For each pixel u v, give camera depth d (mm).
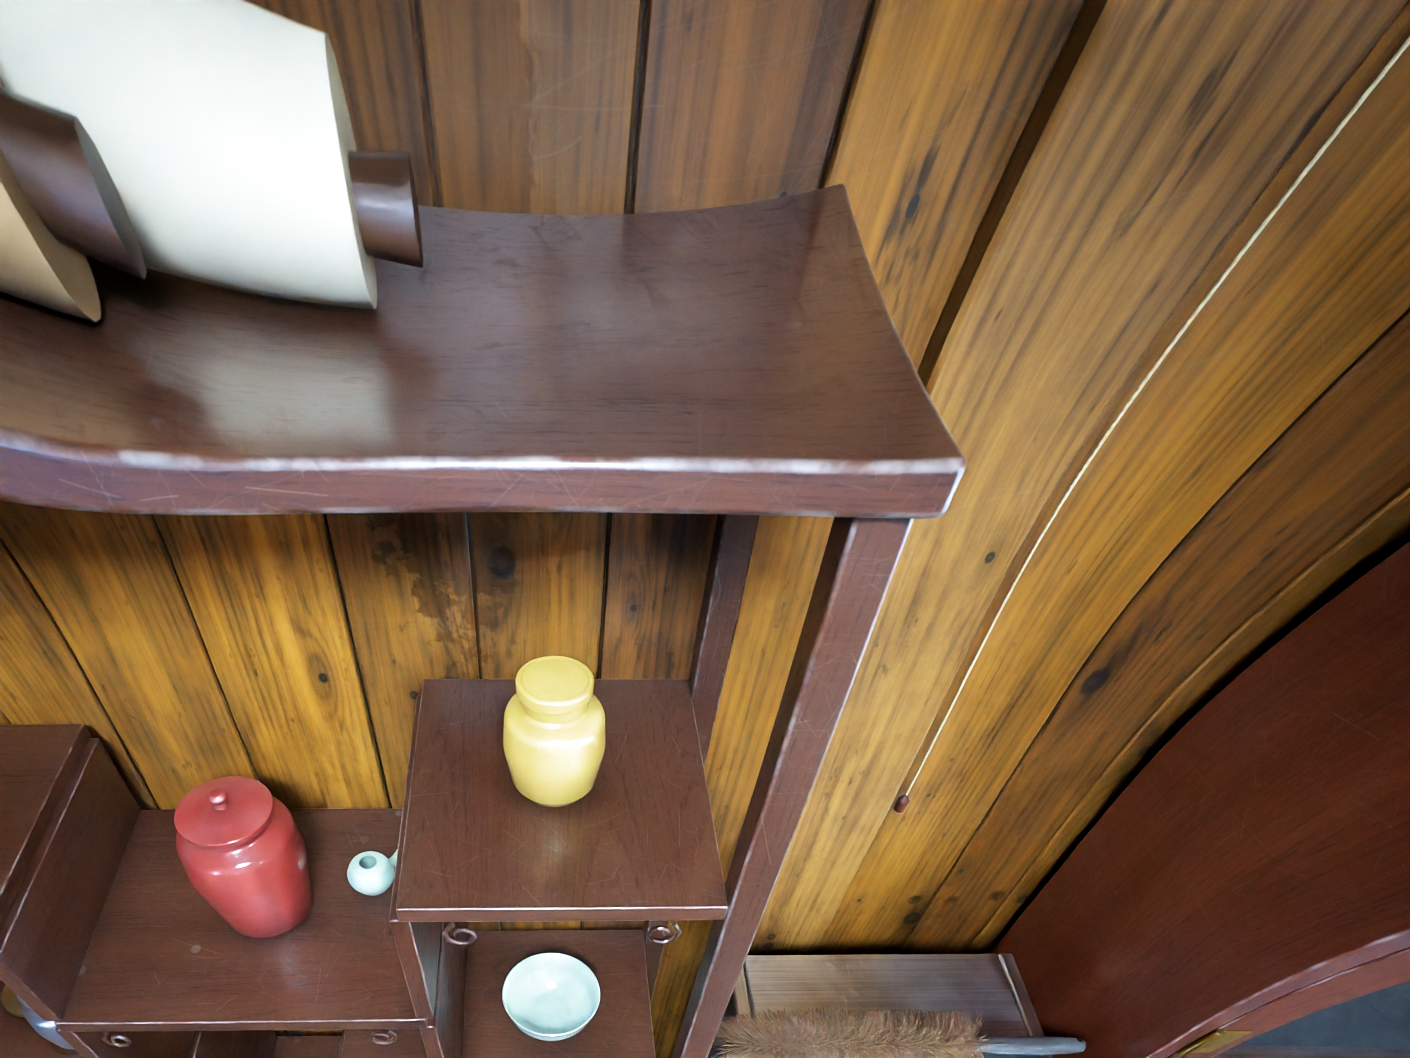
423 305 430
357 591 734
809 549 706
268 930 803
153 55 373
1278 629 800
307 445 338
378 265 454
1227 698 805
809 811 960
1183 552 726
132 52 373
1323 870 724
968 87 522
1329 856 721
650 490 344
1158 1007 873
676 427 353
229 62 373
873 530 369
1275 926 753
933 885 1123
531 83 500
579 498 347
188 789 942
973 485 640
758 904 616
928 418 358
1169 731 890
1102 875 958
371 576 722
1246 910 776
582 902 623
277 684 820
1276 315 621
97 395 353
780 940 1192
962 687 835
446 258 464
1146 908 888
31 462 335
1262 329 624
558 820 673
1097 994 969
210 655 788
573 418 356
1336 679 734
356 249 389
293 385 372
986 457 624
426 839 659
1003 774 942
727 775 939
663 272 459
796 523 686
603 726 635
